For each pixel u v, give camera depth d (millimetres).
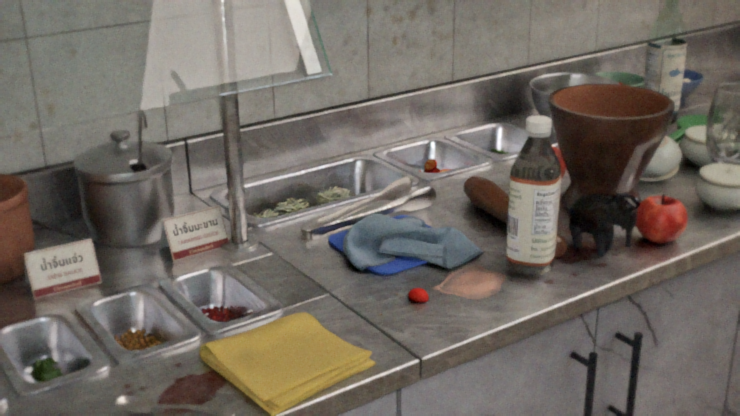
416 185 1608
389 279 1294
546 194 1241
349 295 1254
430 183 1618
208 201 1558
